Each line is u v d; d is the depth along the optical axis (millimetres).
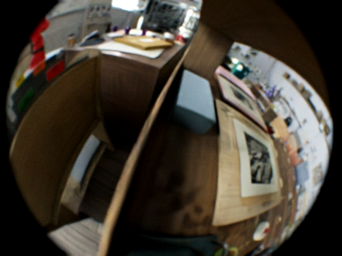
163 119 250
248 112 458
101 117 529
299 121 1627
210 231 122
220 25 149
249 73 4679
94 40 471
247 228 123
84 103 340
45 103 122
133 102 624
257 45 107
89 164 661
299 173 409
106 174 816
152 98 601
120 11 1747
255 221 137
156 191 154
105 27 1744
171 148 213
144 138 124
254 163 255
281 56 57
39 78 118
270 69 3694
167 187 164
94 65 269
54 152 209
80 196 474
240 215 142
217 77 583
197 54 308
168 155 202
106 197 686
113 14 1632
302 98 1498
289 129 2242
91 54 242
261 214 154
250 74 4694
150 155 189
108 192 723
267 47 77
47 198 115
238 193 179
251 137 332
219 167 218
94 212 540
